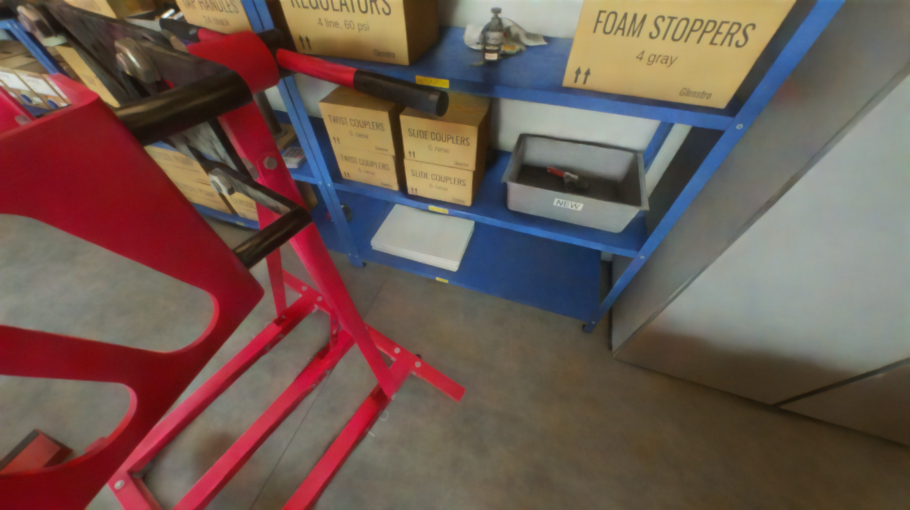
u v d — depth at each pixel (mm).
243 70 530
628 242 1007
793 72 660
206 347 308
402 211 1663
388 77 484
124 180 215
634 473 1060
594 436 1133
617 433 1140
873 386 907
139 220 229
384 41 794
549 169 1234
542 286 1436
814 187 579
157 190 236
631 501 1010
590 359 1322
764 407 1199
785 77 569
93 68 518
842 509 997
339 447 994
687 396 1225
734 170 779
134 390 253
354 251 1539
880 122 482
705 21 577
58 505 221
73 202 193
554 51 908
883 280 665
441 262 1474
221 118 561
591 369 1294
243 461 990
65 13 423
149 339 1369
